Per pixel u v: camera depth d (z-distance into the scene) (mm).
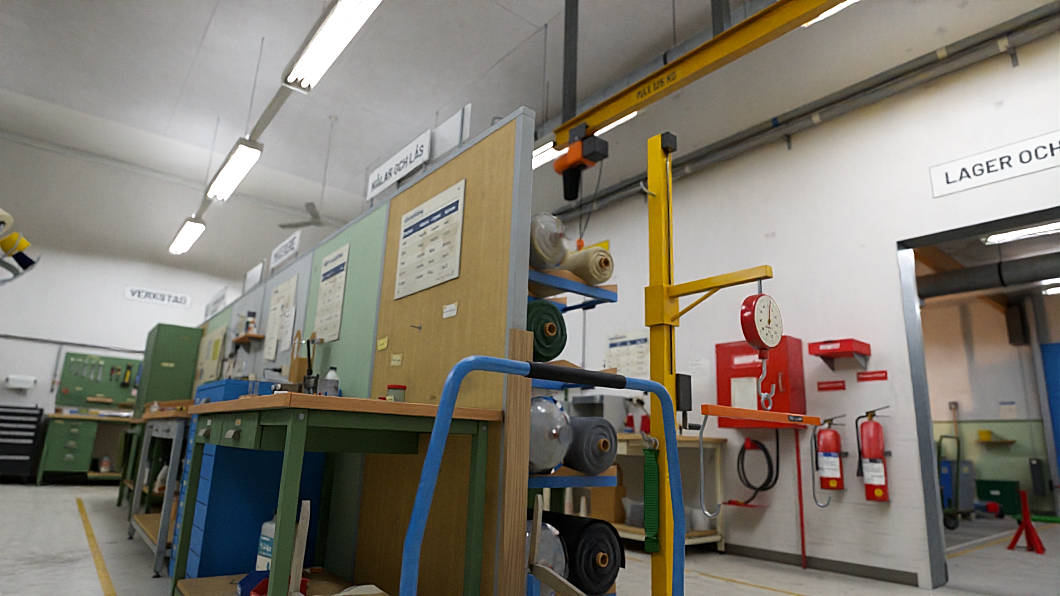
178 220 9233
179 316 9033
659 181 2391
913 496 3615
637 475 5331
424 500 990
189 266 9233
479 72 6306
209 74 6479
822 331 4250
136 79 6602
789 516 4196
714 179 5245
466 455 2072
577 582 2187
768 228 4740
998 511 7599
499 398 1979
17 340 7742
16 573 2968
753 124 5023
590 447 2330
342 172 8807
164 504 3134
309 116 7287
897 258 3936
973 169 3664
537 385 2722
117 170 8800
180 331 6393
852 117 4349
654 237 2359
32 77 6599
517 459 1887
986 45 3636
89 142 8207
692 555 4402
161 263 8989
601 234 6275
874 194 4128
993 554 4755
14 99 7150
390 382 2642
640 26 5518
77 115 7496
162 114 7331
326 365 3314
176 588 2342
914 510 3597
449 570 2030
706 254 5171
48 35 5872
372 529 2531
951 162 3770
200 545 2569
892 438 3767
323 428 1919
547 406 2205
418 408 1741
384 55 6075
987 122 3650
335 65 6264
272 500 2752
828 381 4152
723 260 5022
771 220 4731
